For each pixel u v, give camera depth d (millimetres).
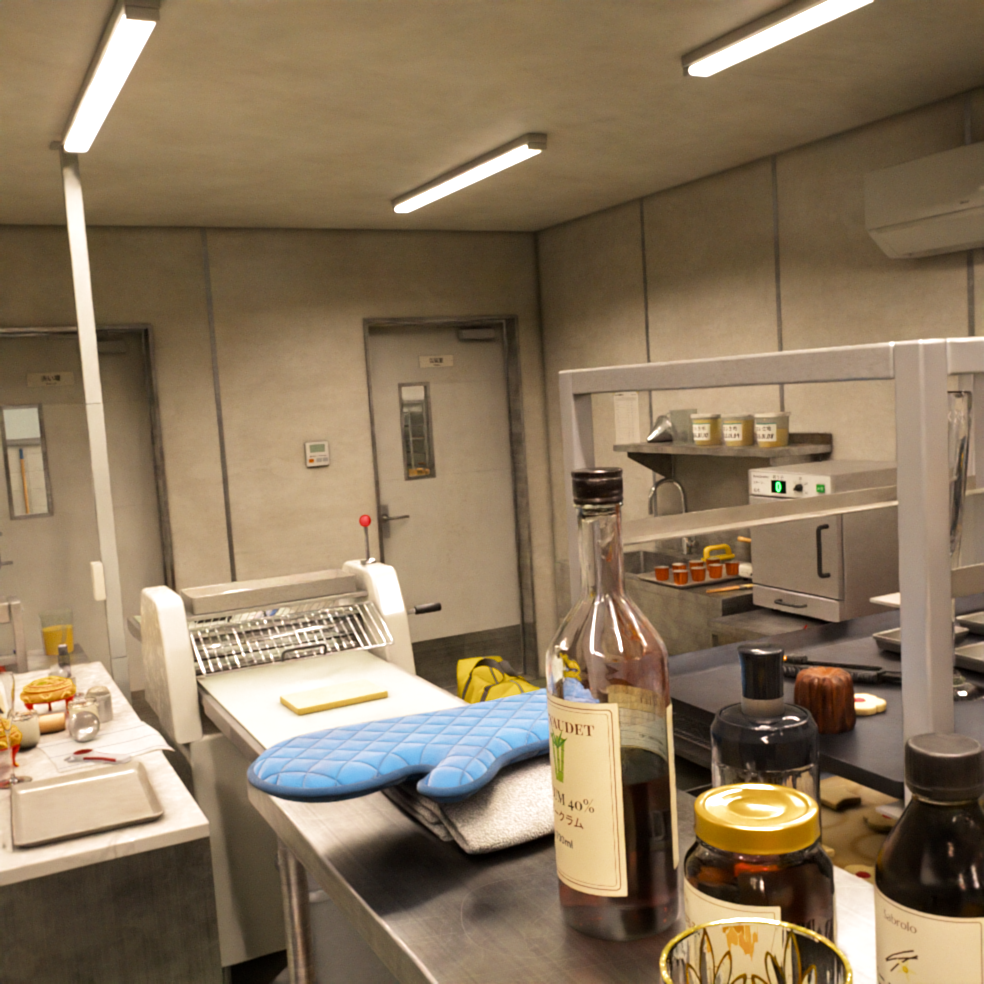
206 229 5153
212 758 2938
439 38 2623
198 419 5191
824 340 4127
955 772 469
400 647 3207
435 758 838
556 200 5010
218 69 2757
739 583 4147
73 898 1991
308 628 3270
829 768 849
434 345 5867
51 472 5019
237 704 2787
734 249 4530
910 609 738
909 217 3434
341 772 811
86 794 2277
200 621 3862
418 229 5631
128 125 3242
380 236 5556
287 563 5437
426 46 2677
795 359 812
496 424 6070
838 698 945
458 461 5976
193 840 2086
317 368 5446
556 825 688
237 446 5285
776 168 4262
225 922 2983
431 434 5888
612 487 661
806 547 3598
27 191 4093
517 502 6126
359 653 3262
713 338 4710
